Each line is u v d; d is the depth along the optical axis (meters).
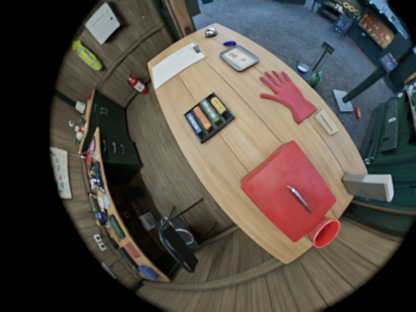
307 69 1.500
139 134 1.292
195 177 1.156
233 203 0.307
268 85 0.399
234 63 0.438
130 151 1.035
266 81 0.401
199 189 1.121
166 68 0.452
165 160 1.201
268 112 0.381
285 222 0.211
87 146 0.471
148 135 1.287
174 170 1.172
